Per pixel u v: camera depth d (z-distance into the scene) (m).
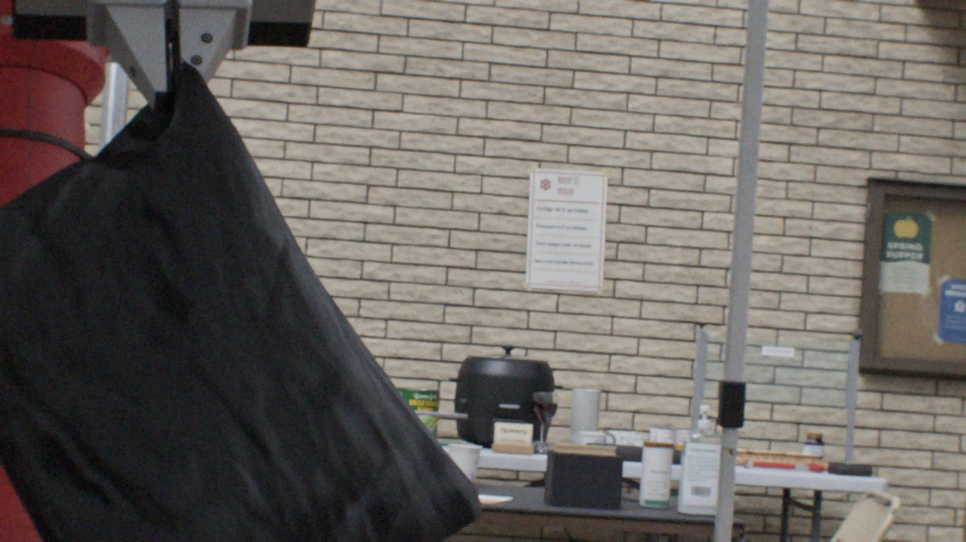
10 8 1.202
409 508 0.665
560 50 7.837
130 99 7.654
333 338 0.664
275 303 0.656
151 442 0.641
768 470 7.133
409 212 7.753
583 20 7.839
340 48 7.740
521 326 7.788
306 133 7.719
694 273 7.862
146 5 0.690
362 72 7.747
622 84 7.848
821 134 7.925
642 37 7.867
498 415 7.185
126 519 0.636
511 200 7.795
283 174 7.707
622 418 7.821
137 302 0.651
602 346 7.819
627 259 7.837
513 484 7.773
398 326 7.740
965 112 7.986
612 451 5.378
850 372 7.376
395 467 0.664
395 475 0.664
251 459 0.643
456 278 7.767
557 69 7.834
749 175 3.941
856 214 7.932
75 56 1.220
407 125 7.760
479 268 7.787
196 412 0.643
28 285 0.664
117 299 0.652
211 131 0.667
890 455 7.926
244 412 0.646
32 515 0.648
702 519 5.208
